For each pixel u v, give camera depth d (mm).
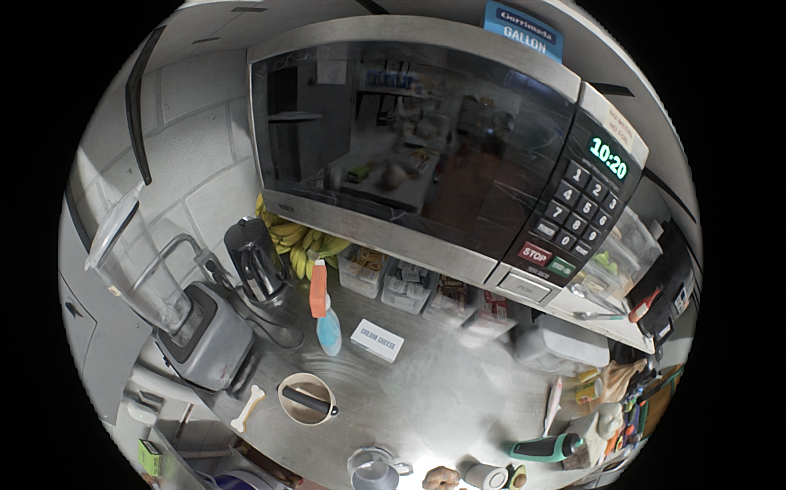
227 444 582
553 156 122
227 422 293
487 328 530
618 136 61
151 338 271
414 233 246
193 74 164
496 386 449
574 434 157
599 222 128
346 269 599
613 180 93
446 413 401
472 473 255
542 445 209
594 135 82
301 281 635
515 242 200
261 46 113
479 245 223
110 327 98
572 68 99
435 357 512
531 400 404
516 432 338
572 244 162
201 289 353
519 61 77
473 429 365
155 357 276
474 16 107
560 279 200
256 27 136
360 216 258
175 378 346
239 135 419
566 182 129
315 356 479
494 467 231
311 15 149
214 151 366
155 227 266
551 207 152
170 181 271
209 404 307
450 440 348
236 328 366
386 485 221
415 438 354
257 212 538
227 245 405
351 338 497
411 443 345
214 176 405
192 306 311
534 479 192
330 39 109
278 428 327
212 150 358
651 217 206
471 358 512
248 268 395
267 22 132
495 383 456
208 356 280
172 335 252
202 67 171
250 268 400
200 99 234
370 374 466
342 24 94
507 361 504
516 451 273
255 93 168
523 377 462
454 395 436
